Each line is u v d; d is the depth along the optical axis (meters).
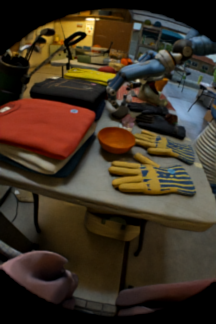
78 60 1.840
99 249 0.860
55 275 0.182
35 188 0.323
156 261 0.849
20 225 0.873
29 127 0.317
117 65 1.378
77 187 0.326
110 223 0.749
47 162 0.293
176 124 0.592
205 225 0.319
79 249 0.839
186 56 0.432
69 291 0.301
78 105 0.519
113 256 0.841
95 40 2.825
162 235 0.989
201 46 0.398
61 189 0.315
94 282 0.716
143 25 2.091
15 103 0.402
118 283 0.730
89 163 0.391
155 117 0.629
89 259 0.806
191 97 4.643
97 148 0.447
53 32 0.682
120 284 0.732
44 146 0.282
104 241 0.902
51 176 0.329
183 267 0.833
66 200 0.328
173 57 0.441
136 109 0.708
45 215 0.962
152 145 0.474
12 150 0.302
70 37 0.636
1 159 0.337
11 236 0.572
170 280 0.767
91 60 1.816
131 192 0.340
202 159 1.102
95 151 0.434
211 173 1.083
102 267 0.784
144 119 0.627
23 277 0.075
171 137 0.583
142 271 0.795
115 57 5.495
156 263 0.840
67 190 0.316
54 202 1.049
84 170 0.368
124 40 2.755
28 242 0.740
